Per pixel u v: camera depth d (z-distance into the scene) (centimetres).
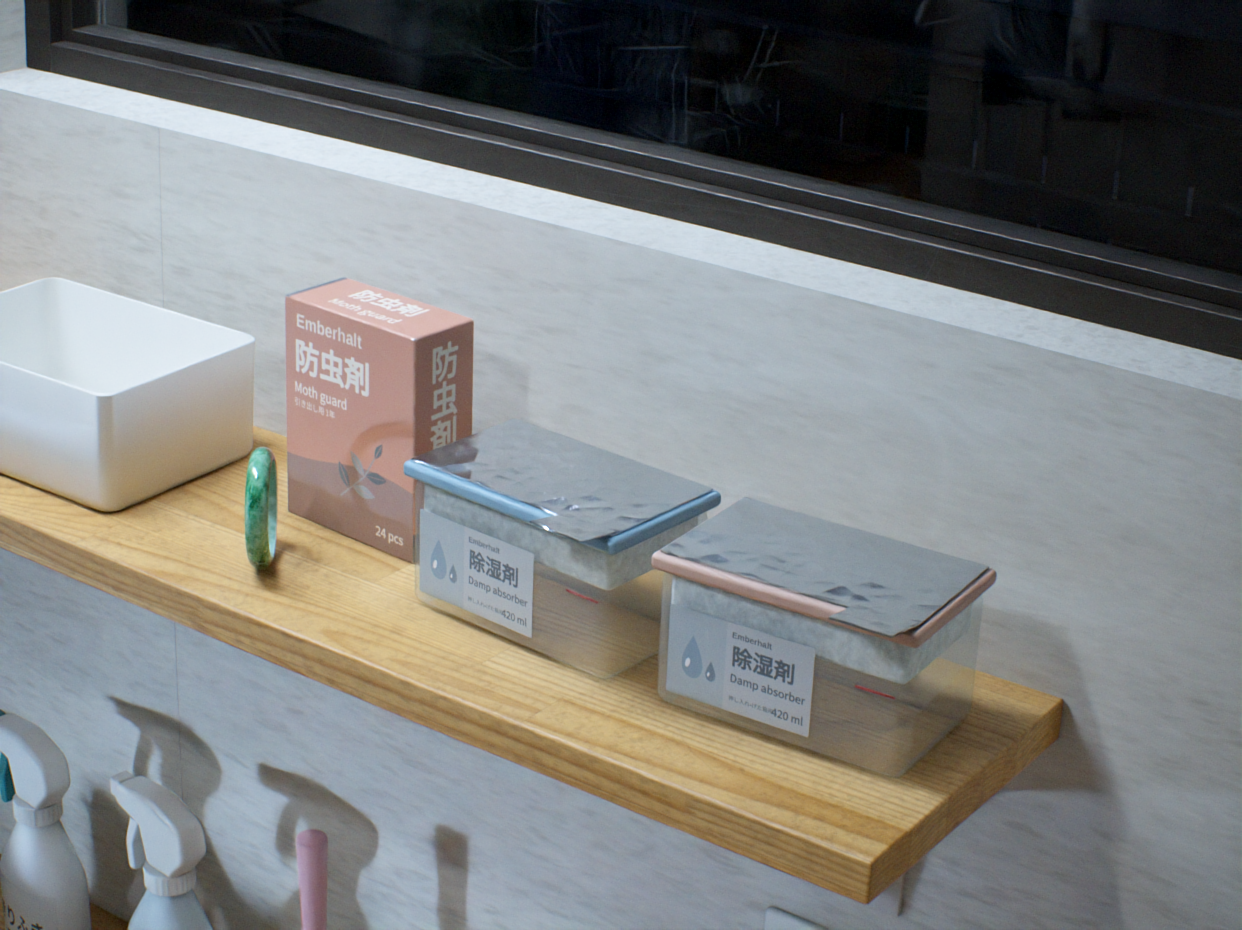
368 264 147.1
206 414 147.2
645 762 117.4
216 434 148.5
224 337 151.5
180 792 173.7
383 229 145.5
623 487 127.4
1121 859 126.1
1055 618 124.5
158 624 169.6
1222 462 116.1
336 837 164.4
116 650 173.5
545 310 139.5
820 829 112.0
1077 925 129.0
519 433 134.1
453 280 143.2
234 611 131.6
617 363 137.4
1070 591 123.5
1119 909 127.1
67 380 161.6
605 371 138.1
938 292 128.3
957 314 124.9
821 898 139.5
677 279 133.1
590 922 151.7
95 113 158.5
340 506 140.9
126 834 179.4
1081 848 127.5
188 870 161.1
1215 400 115.4
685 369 134.6
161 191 156.6
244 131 154.6
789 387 130.6
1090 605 123.0
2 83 165.3
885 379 126.7
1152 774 123.5
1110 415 119.2
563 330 139.2
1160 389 117.1
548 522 121.7
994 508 124.9
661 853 146.2
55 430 142.7
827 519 131.6
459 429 138.0
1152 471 118.6
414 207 143.5
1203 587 118.7
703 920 145.7
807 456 131.2
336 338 137.2
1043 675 125.9
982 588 118.5
